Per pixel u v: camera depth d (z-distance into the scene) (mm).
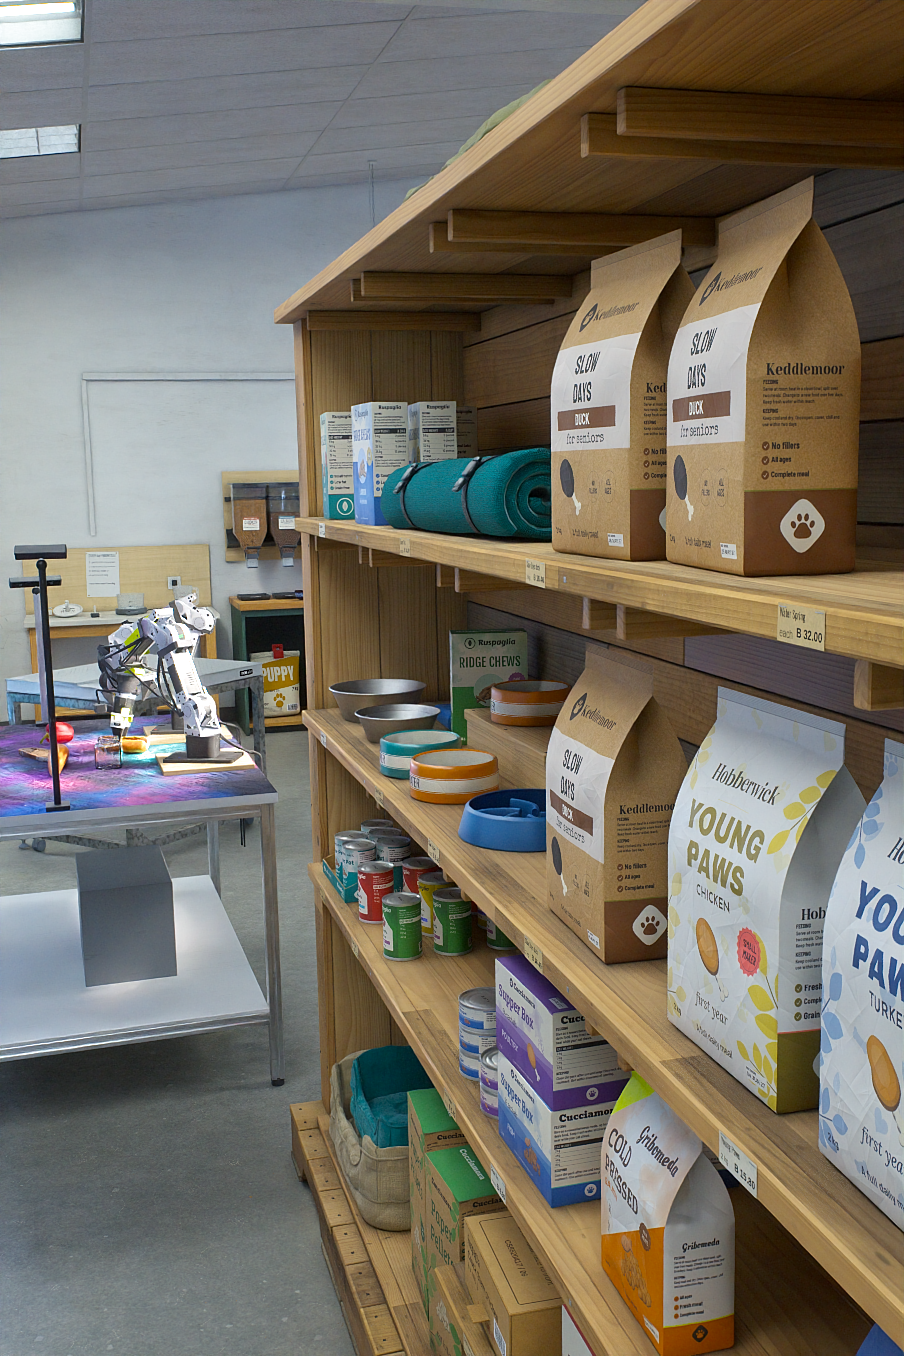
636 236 1817
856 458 1143
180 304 8802
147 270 8718
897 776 997
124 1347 2626
